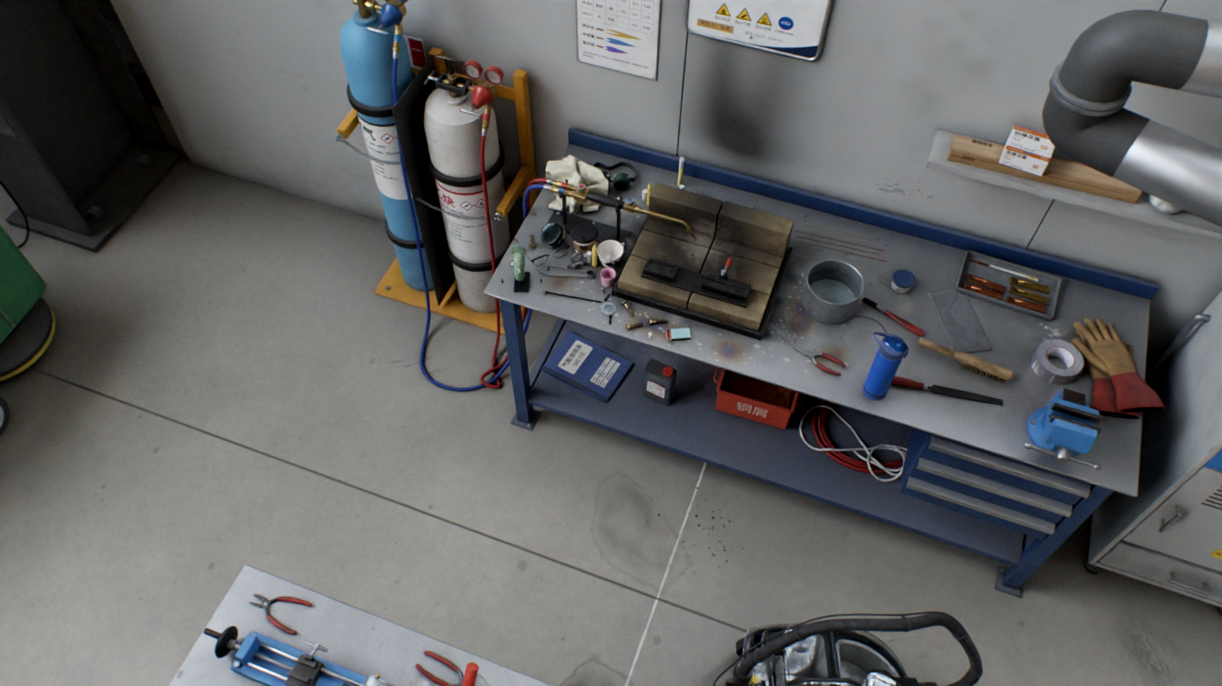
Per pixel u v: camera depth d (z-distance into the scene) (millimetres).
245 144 4291
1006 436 2760
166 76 4109
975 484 2897
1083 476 2687
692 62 3023
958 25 2600
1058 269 3085
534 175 3674
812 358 2908
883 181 3116
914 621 2388
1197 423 2791
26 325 3896
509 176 3790
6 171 4074
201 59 3929
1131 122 2238
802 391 2849
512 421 3758
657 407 3593
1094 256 3043
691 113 3189
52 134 4140
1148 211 2685
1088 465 2615
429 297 4107
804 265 3130
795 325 2989
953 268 3122
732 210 3027
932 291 3067
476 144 3282
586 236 3070
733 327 2953
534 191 3730
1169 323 3146
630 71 3138
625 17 2977
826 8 2694
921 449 2931
